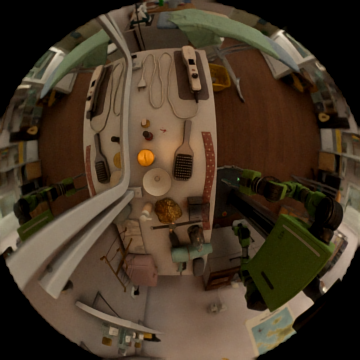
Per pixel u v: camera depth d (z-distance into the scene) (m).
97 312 0.112
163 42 0.445
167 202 0.436
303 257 0.142
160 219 0.462
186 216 0.487
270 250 0.285
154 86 0.334
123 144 0.293
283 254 0.222
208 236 0.525
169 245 0.530
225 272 0.670
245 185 0.383
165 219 0.449
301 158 1.203
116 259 0.445
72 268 0.087
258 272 0.286
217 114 1.046
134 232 0.485
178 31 0.299
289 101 0.921
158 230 0.501
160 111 0.367
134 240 0.499
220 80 0.883
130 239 0.488
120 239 0.534
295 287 0.106
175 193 0.456
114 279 0.368
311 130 1.037
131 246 0.510
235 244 0.958
